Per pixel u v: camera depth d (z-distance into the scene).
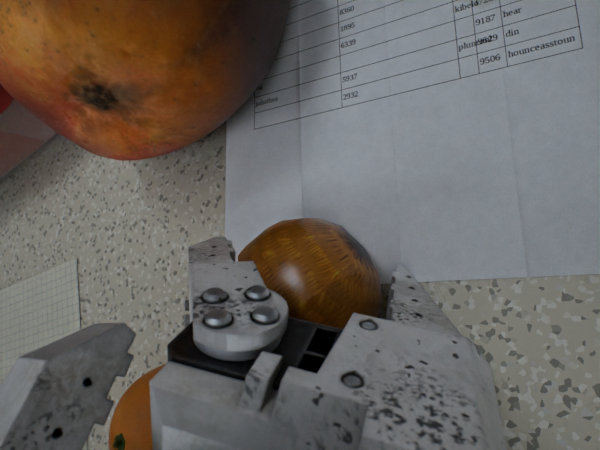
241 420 0.076
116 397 0.235
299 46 0.215
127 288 0.244
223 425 0.076
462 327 0.159
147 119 0.166
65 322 0.263
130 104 0.160
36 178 0.305
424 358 0.088
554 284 0.148
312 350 0.102
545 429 0.142
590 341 0.140
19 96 0.166
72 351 0.087
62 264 0.274
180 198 0.236
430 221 0.171
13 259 0.302
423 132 0.178
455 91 0.174
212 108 0.171
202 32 0.146
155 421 0.083
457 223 0.166
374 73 0.193
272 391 0.083
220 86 0.164
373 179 0.185
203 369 0.087
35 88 0.157
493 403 0.084
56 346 0.093
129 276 0.245
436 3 0.184
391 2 0.195
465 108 0.171
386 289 0.175
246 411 0.077
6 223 0.313
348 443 0.072
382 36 0.194
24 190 0.309
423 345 0.093
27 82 0.155
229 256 0.149
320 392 0.077
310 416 0.075
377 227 0.180
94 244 0.264
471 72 0.173
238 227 0.214
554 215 0.151
